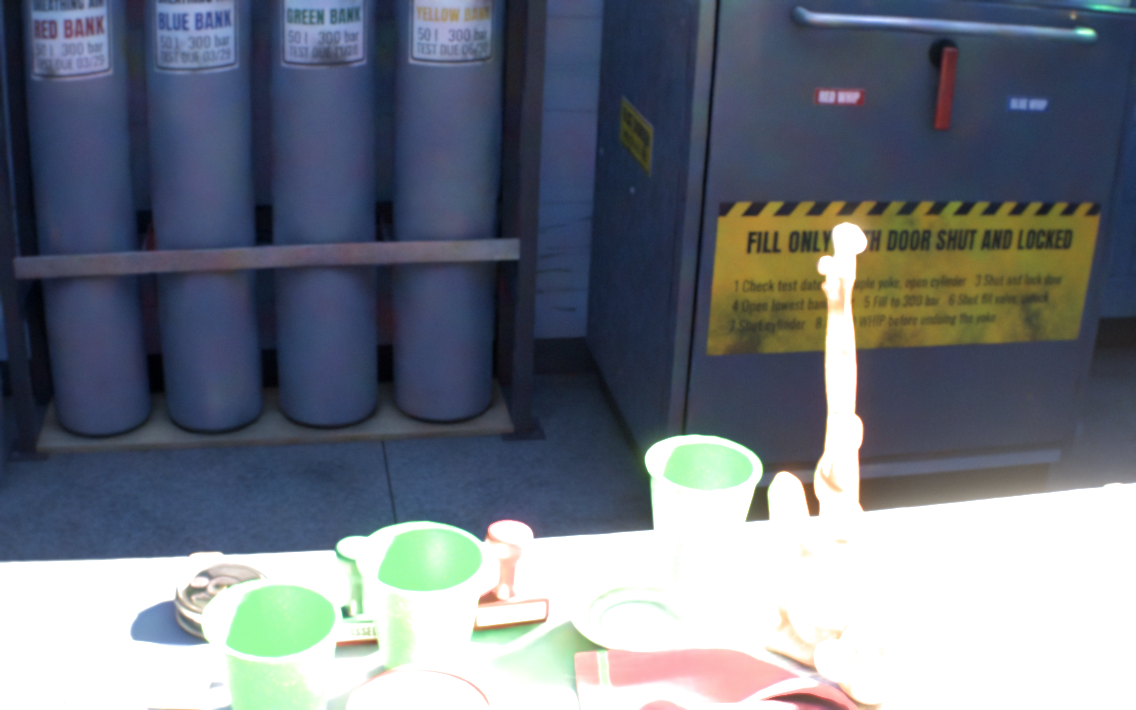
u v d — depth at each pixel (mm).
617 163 2955
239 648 842
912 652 902
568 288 3339
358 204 2876
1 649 921
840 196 2505
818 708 902
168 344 2940
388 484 2899
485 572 1060
